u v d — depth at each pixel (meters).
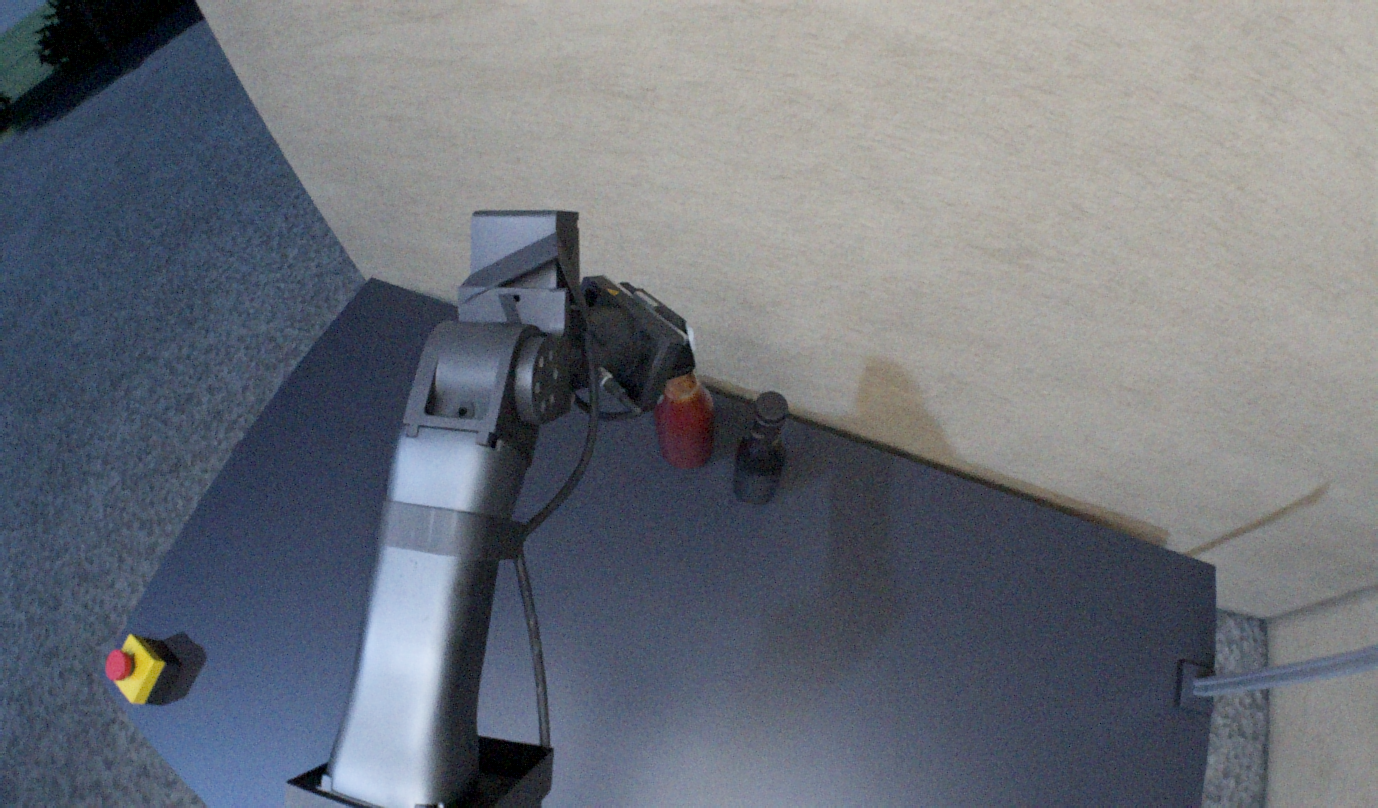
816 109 0.517
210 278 1.886
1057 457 0.872
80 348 1.704
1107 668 0.532
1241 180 0.385
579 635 0.572
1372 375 0.457
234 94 2.911
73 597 1.147
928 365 0.795
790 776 0.494
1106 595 0.580
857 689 0.540
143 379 1.608
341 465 0.676
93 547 1.244
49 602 1.123
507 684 0.540
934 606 0.586
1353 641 0.824
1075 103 0.409
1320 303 0.432
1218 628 1.156
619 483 0.669
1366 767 0.646
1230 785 0.927
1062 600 0.581
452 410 0.248
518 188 0.753
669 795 0.484
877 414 0.952
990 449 0.923
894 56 0.442
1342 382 0.490
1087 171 0.458
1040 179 0.488
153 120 2.898
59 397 1.562
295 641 0.548
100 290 1.899
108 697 1.008
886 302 0.717
